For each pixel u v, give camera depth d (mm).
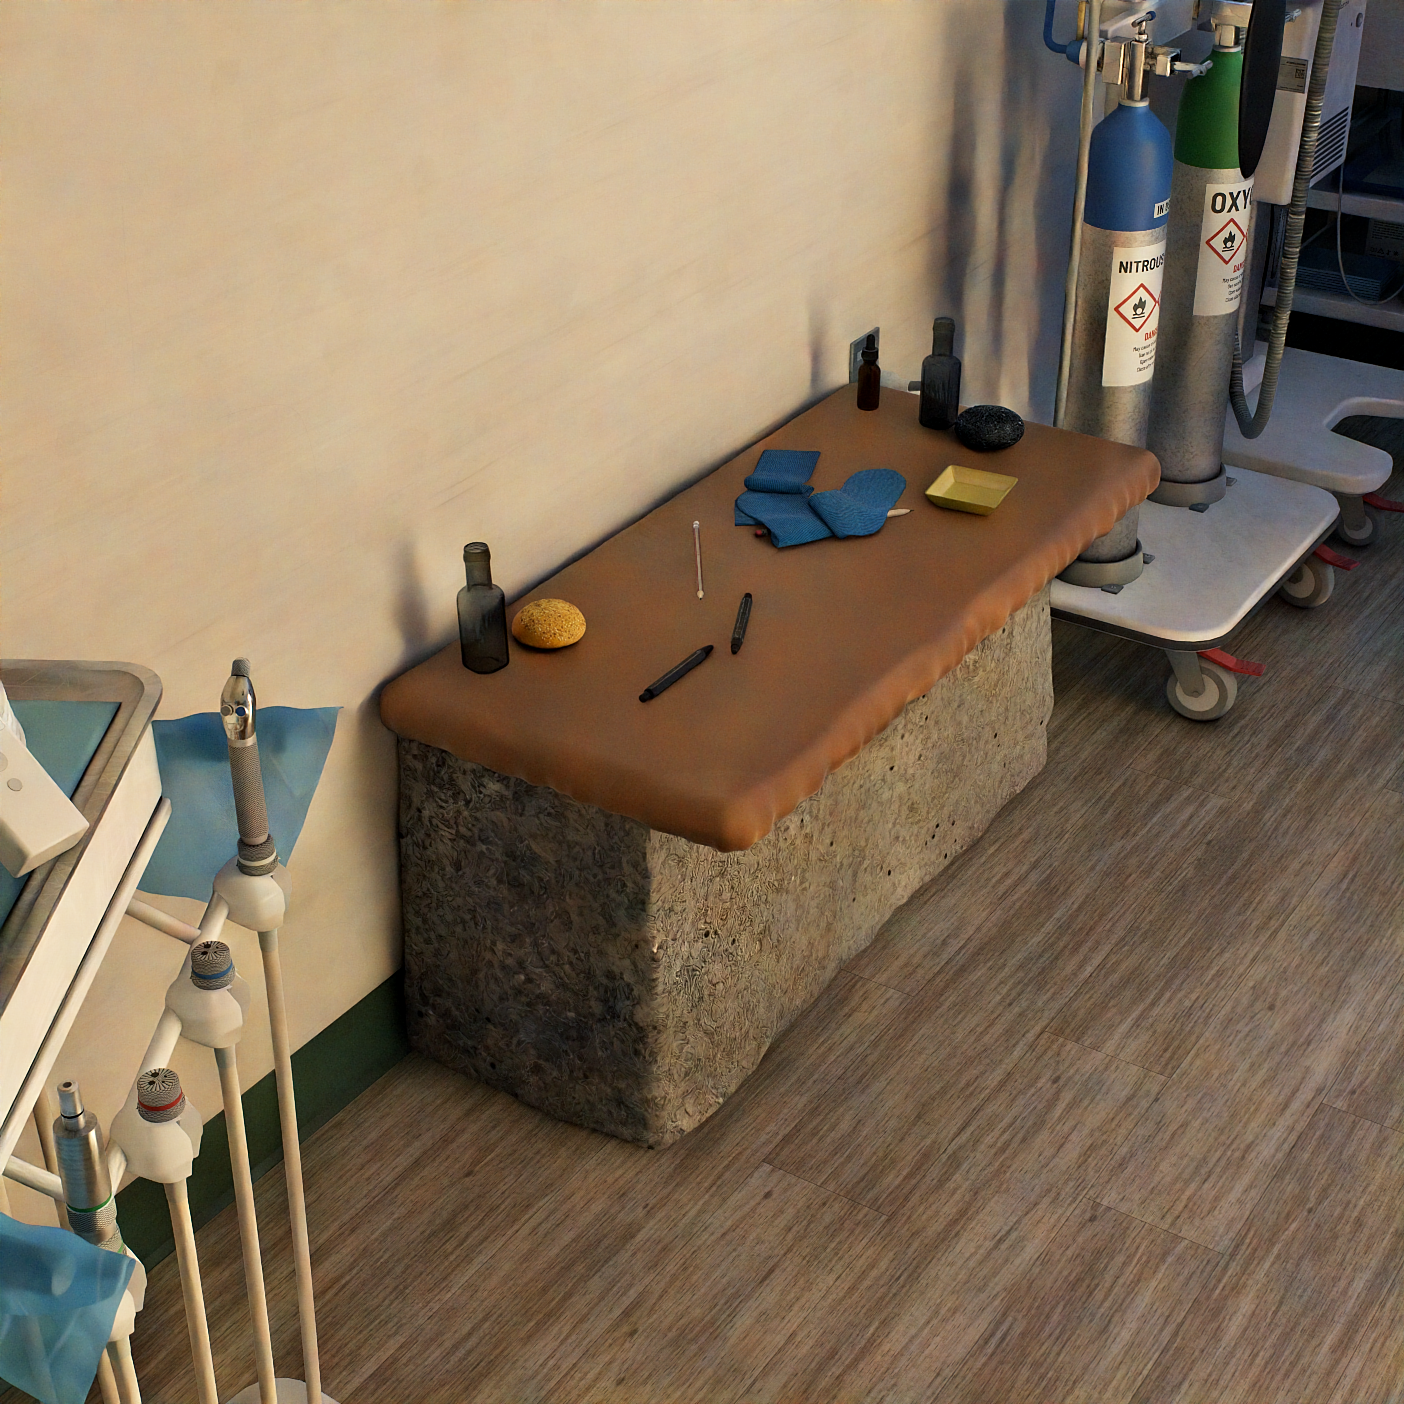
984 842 2882
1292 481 3405
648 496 2663
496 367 2343
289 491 2125
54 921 1101
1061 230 3453
